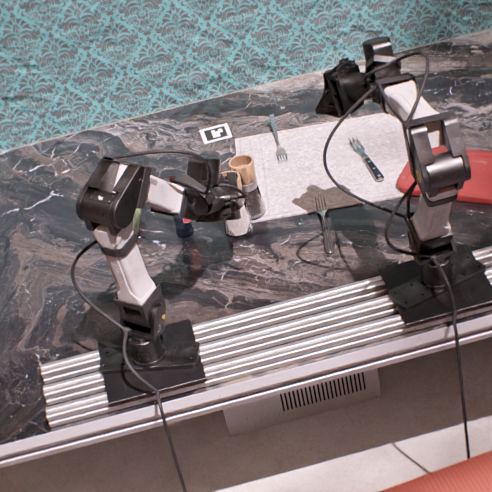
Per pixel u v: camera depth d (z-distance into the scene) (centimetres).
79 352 280.8
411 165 245.6
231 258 298.5
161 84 352.5
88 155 344.9
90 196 245.6
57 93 347.8
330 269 289.2
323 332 272.5
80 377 269.4
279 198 313.5
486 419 312.2
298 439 317.6
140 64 348.0
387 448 310.2
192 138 342.9
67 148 349.6
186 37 346.4
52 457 326.7
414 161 243.8
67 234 317.2
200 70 352.5
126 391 262.7
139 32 342.9
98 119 354.5
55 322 290.5
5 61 339.7
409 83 257.2
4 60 339.5
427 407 318.9
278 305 277.4
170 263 300.8
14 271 308.6
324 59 358.1
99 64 345.6
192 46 348.1
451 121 240.9
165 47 346.7
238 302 285.4
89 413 263.2
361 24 354.4
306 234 301.0
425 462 304.6
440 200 248.6
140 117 356.2
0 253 315.6
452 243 267.2
